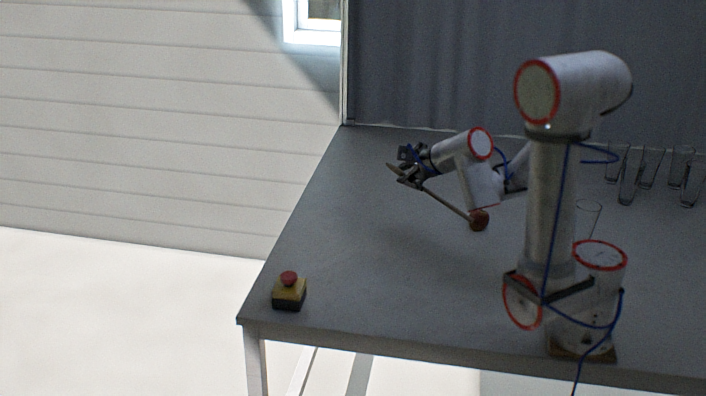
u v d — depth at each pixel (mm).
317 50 2535
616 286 1275
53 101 2886
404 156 1537
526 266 1213
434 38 2346
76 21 2675
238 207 2964
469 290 1558
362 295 1532
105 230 3187
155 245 3169
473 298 1529
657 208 1955
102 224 3172
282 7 2470
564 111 1065
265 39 2554
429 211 1911
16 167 3109
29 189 3159
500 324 1443
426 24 2327
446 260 1675
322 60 2550
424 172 1561
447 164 1487
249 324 1453
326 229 1805
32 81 2858
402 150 1542
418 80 2428
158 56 2680
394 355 1429
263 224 2982
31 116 2949
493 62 2336
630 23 2184
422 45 2365
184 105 2766
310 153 2759
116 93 2803
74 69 2787
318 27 2538
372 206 1932
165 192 3004
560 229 1165
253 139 2780
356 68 2449
